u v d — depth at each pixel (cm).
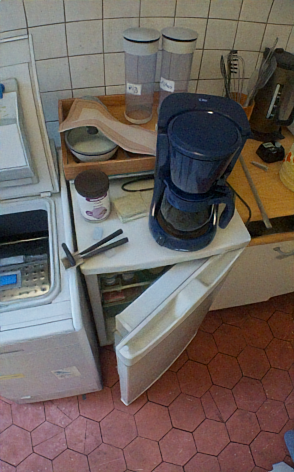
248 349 148.8
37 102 75.2
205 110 64.0
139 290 137.5
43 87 95.2
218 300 142.5
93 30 84.4
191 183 62.7
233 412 131.1
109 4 78.7
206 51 97.1
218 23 89.3
